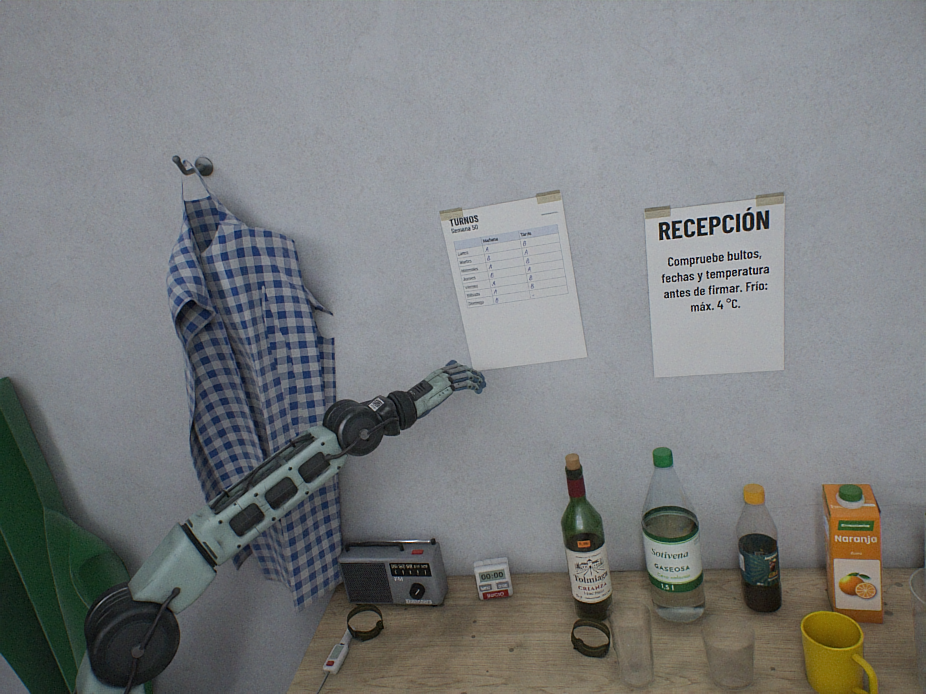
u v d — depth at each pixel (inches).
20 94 56.55
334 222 56.21
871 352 53.53
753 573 55.34
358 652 59.68
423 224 55.18
